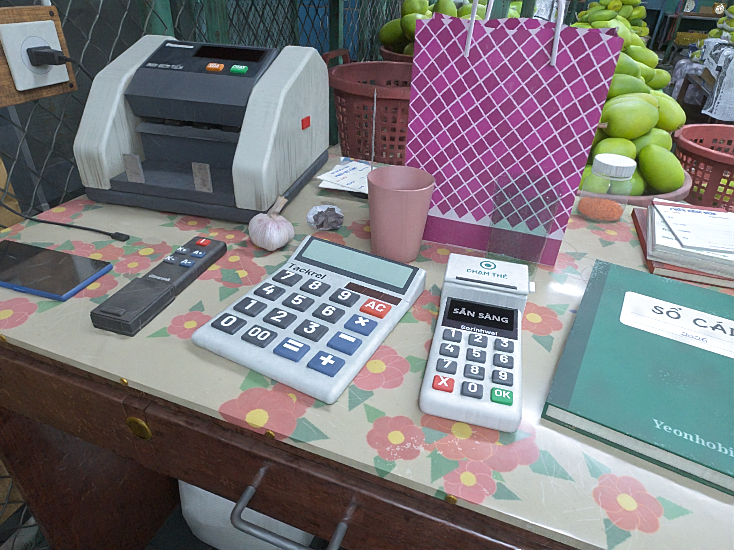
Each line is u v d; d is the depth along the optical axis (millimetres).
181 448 452
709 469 351
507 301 487
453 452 370
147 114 692
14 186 2163
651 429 372
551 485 349
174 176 689
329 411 399
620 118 1078
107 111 662
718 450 358
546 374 446
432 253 626
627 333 471
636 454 373
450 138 578
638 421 378
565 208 570
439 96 559
